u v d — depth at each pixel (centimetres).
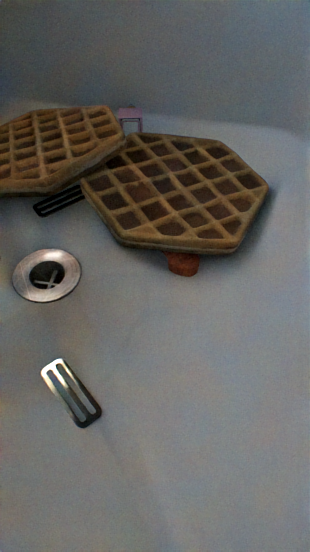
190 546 26.7
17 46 50.7
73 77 52.4
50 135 46.5
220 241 37.8
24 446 30.2
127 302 37.6
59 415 31.6
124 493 28.5
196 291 38.3
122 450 30.1
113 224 38.0
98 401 32.2
